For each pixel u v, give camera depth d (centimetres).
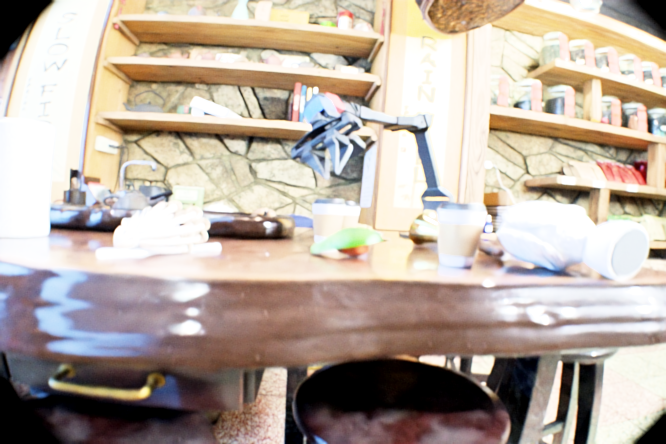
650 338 34.2
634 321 35.3
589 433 64.2
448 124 163.3
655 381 129.6
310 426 38.8
